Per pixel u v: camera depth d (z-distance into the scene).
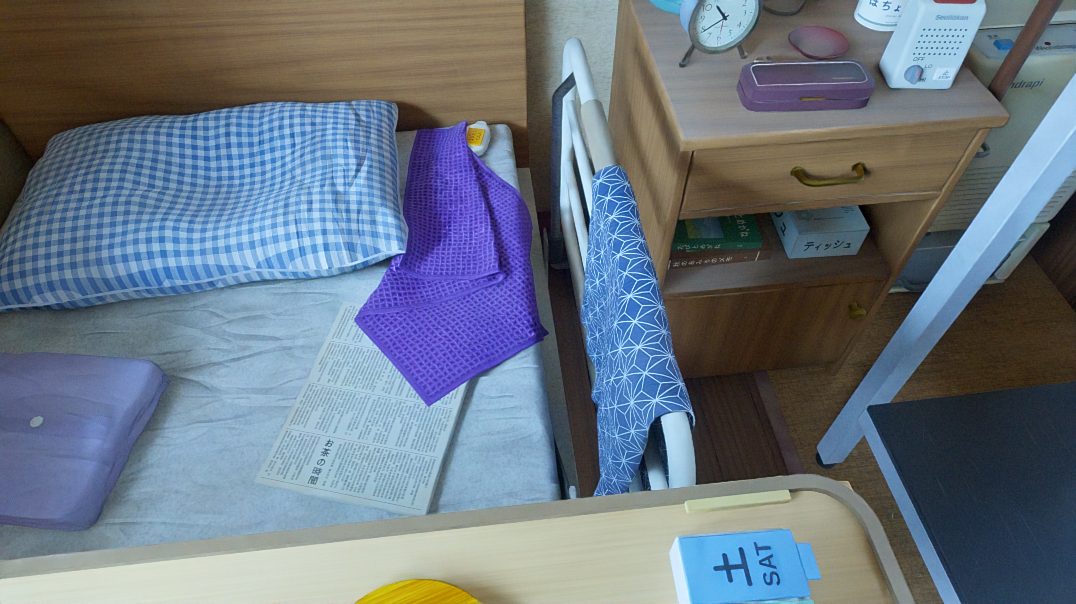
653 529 0.373
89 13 1.009
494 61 1.144
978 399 1.031
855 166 0.887
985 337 1.385
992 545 0.892
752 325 1.155
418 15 1.067
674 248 1.081
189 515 0.756
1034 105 1.044
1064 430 0.997
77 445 0.757
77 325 0.921
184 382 0.867
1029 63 0.984
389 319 0.910
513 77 1.171
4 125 1.201
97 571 0.361
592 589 0.354
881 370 0.982
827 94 0.823
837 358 1.272
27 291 0.873
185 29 1.043
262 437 0.817
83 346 0.901
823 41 0.937
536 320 0.931
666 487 0.627
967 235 0.781
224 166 1.009
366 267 0.989
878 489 1.183
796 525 0.374
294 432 0.808
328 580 0.357
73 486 0.730
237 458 0.798
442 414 0.822
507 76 1.169
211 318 0.930
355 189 0.949
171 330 0.918
